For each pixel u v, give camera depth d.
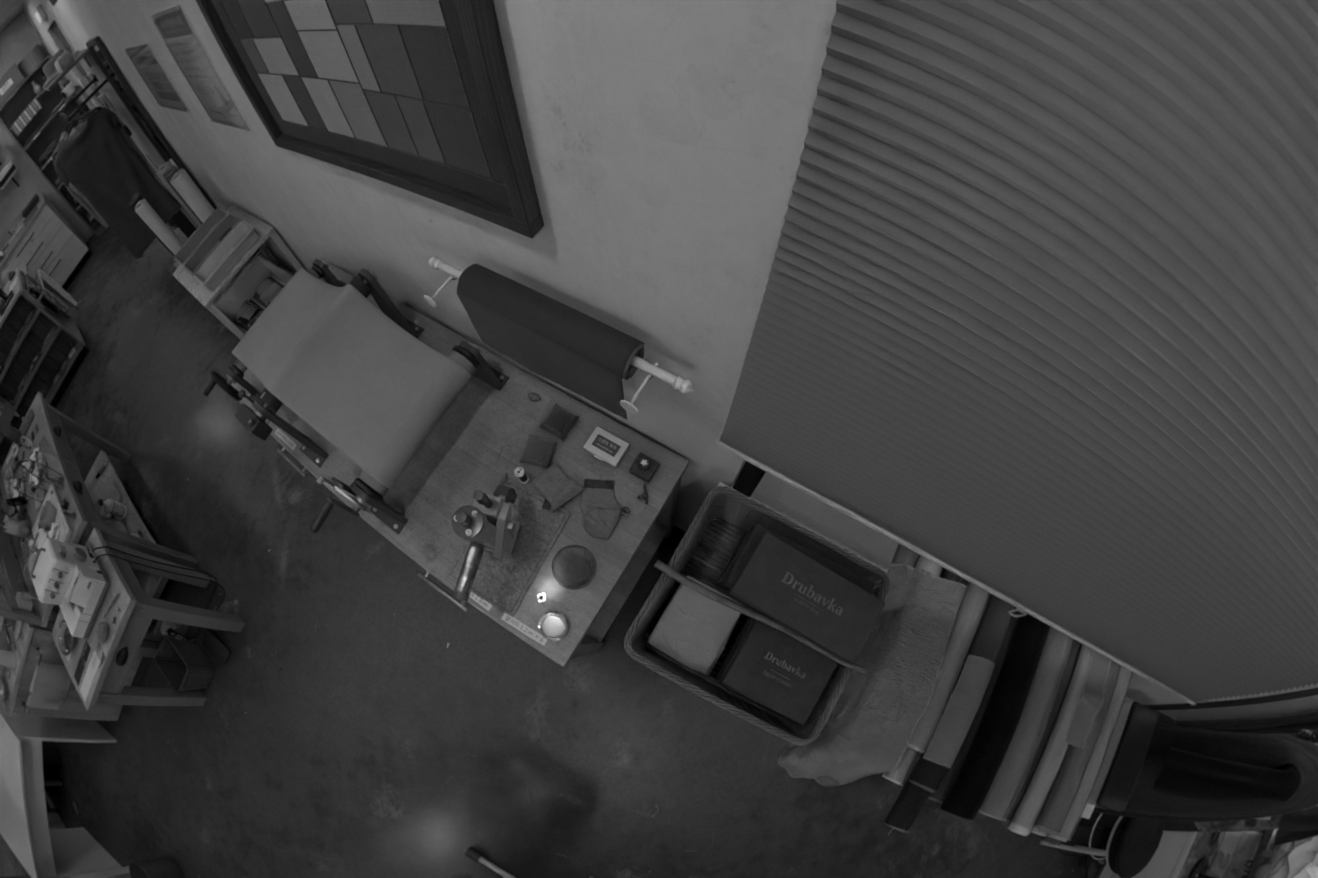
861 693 0.995
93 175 1.602
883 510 0.889
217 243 1.669
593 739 1.710
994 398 0.504
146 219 1.506
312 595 1.922
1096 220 0.282
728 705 0.943
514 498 1.158
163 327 2.580
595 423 1.343
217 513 2.067
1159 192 0.225
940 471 0.685
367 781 1.609
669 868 1.489
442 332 1.471
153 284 2.767
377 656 1.828
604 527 1.227
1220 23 0.100
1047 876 1.257
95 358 2.534
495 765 1.664
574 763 1.672
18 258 2.214
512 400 1.375
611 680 1.801
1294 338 0.184
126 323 2.638
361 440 1.149
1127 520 0.490
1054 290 0.354
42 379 2.251
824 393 0.698
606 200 0.655
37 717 1.094
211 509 2.075
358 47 0.569
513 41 0.480
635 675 1.807
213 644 1.758
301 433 1.263
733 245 0.604
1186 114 0.166
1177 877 0.676
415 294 1.414
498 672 1.814
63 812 1.177
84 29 0.928
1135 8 0.142
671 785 1.632
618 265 0.772
